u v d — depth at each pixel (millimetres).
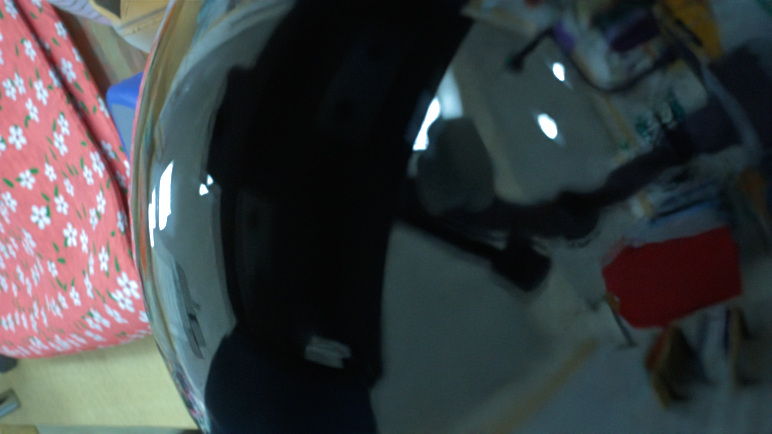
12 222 780
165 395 784
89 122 647
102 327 702
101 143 646
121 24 369
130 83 517
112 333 705
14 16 643
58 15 625
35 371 1051
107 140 640
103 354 856
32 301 813
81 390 952
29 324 832
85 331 722
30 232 707
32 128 682
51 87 644
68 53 632
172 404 781
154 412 821
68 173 671
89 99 636
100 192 647
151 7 361
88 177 652
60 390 1008
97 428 1357
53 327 773
